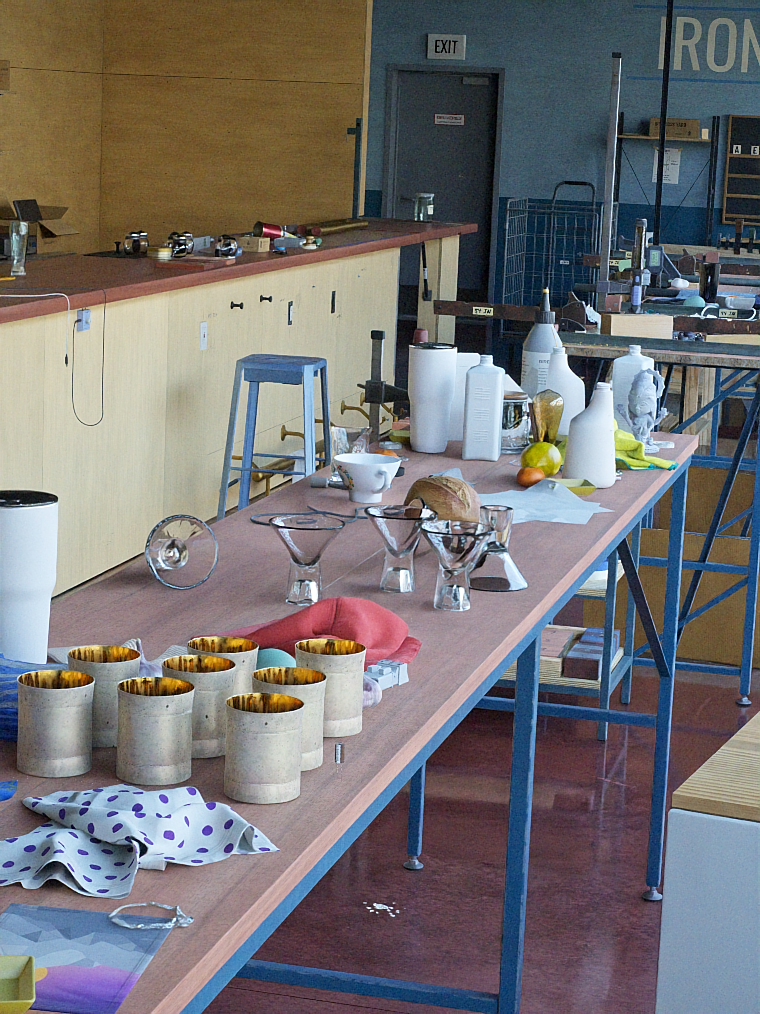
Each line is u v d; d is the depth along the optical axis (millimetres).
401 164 18962
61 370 7829
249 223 13891
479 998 3417
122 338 8369
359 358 11670
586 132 18317
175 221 14013
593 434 4195
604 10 18124
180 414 9064
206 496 9468
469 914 4991
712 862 3270
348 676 2478
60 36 13307
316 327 10850
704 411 8880
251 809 2223
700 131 18079
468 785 5945
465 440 4497
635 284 7695
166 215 14023
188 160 13929
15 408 7476
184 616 3039
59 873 1978
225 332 9525
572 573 3475
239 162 13846
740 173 18036
